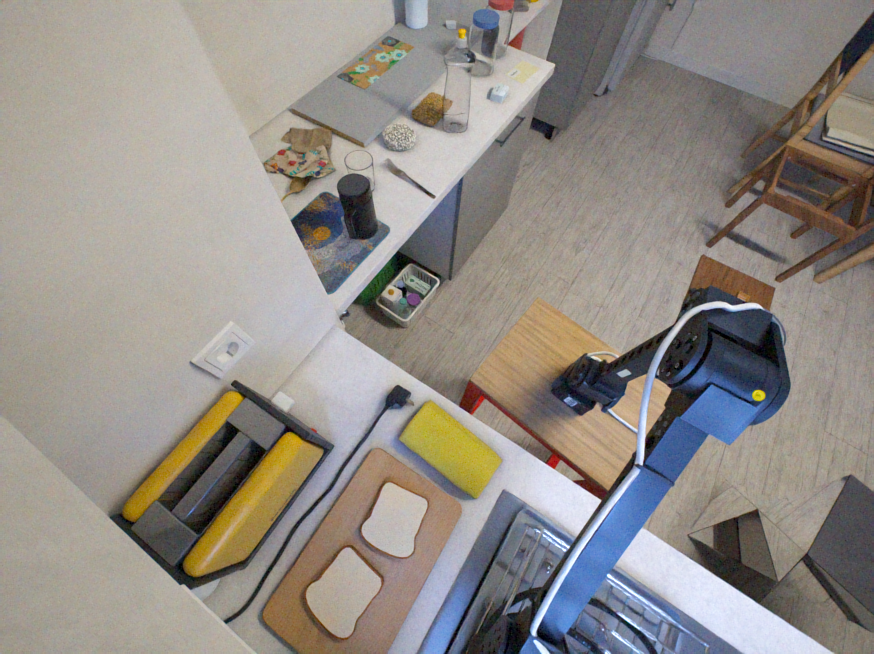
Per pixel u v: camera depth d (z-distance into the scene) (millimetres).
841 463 1659
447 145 1155
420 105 1200
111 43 290
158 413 542
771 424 1723
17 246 306
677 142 2542
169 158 371
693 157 2483
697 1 2579
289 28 1074
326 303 795
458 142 1163
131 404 491
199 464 595
